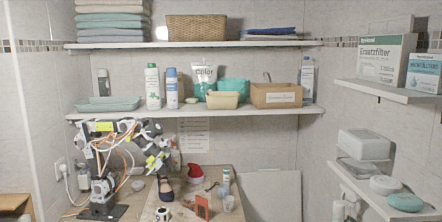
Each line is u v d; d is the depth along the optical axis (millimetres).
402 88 742
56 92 1251
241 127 1765
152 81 1352
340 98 1223
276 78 1706
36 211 1111
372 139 877
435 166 721
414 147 793
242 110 1357
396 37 747
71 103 1394
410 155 809
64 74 1328
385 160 866
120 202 1380
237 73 1689
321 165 1436
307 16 1581
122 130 1126
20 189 1087
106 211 1251
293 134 1791
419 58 682
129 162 1784
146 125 1160
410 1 796
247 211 1661
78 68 1482
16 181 1079
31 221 1107
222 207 1327
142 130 1111
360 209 1078
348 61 1148
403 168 839
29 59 1058
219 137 1773
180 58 1654
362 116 1055
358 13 1065
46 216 1147
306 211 1659
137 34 1360
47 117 1174
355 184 859
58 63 1274
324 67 1377
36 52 1106
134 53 1636
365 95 1032
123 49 1629
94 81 1661
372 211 1000
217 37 1396
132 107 1358
